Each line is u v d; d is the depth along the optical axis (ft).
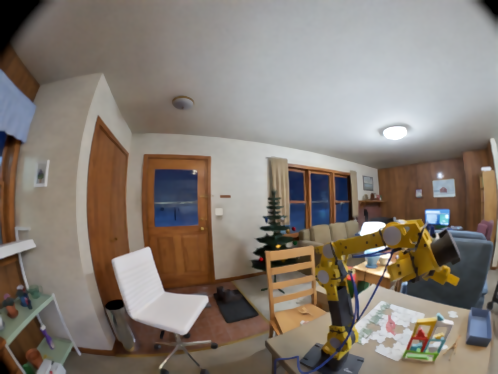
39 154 1.895
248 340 4.375
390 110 5.188
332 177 12.898
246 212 9.533
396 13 1.292
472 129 4.089
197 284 8.219
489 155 4.620
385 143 8.836
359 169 14.676
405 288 3.667
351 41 2.512
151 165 7.277
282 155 10.653
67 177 2.432
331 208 13.014
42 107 1.693
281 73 4.031
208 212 8.535
